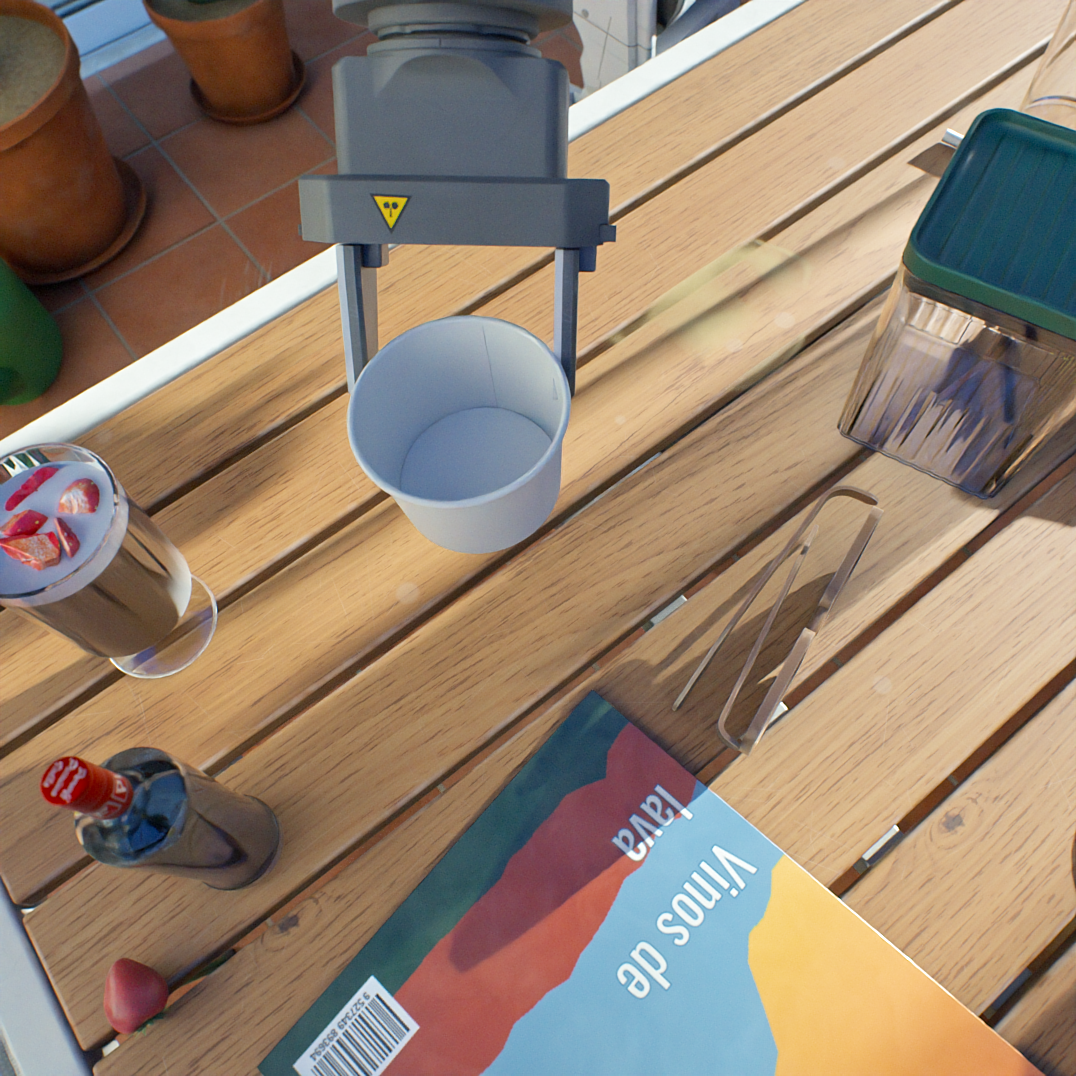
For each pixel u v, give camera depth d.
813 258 0.543
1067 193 0.380
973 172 0.388
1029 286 0.360
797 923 0.382
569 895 0.390
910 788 0.407
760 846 0.396
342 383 0.520
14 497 0.365
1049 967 0.377
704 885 0.390
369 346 0.373
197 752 0.428
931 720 0.420
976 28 0.626
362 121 0.325
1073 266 0.364
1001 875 0.390
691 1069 0.360
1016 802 0.403
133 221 1.574
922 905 0.386
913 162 0.574
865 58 0.626
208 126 1.679
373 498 0.489
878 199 0.562
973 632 0.438
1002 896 0.386
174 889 0.402
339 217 0.335
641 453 0.491
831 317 0.526
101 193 1.473
